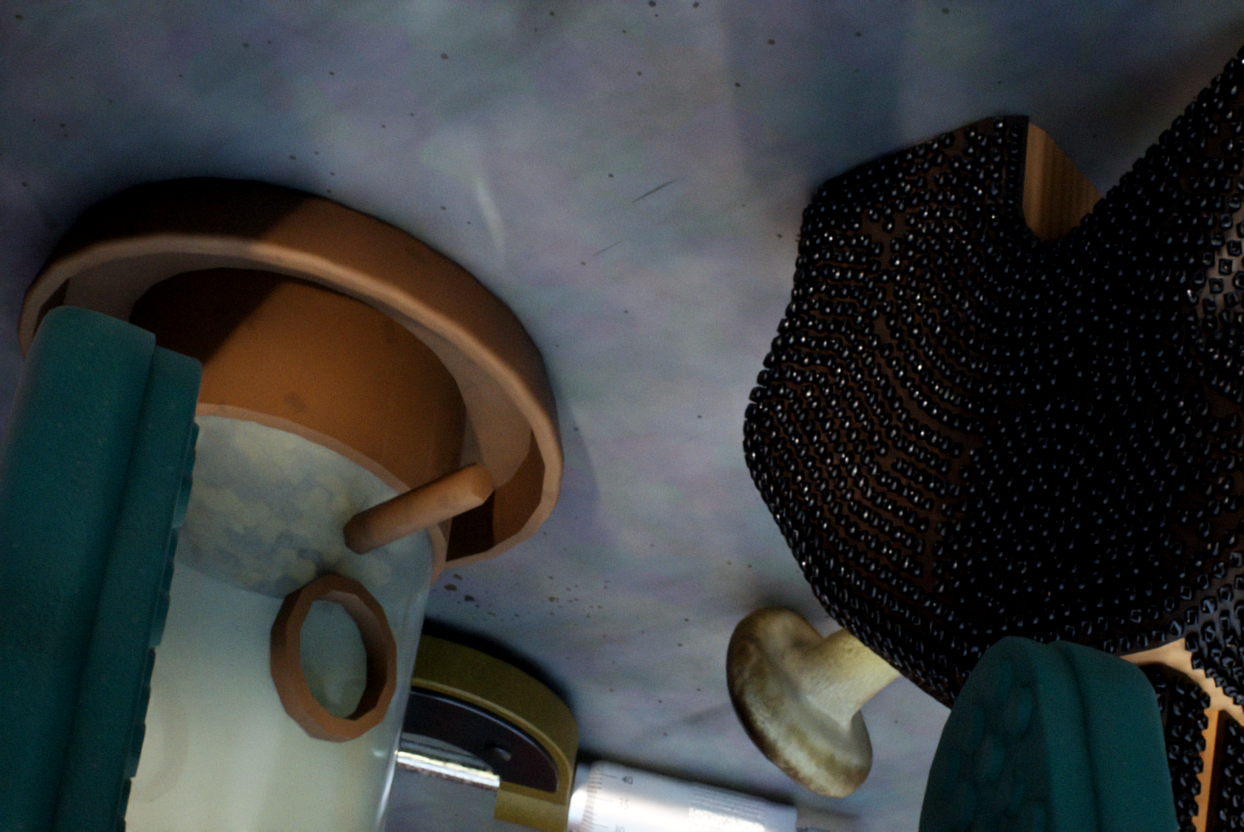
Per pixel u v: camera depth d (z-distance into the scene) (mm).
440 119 380
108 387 136
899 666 333
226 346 408
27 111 399
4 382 482
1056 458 315
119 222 404
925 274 347
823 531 342
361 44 367
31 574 126
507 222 400
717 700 543
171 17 370
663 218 391
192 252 398
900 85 351
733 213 386
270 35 370
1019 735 152
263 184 404
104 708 122
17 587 125
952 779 161
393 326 420
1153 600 296
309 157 395
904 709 529
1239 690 299
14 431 134
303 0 361
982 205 346
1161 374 309
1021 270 334
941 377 338
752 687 475
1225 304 310
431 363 425
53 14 375
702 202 385
